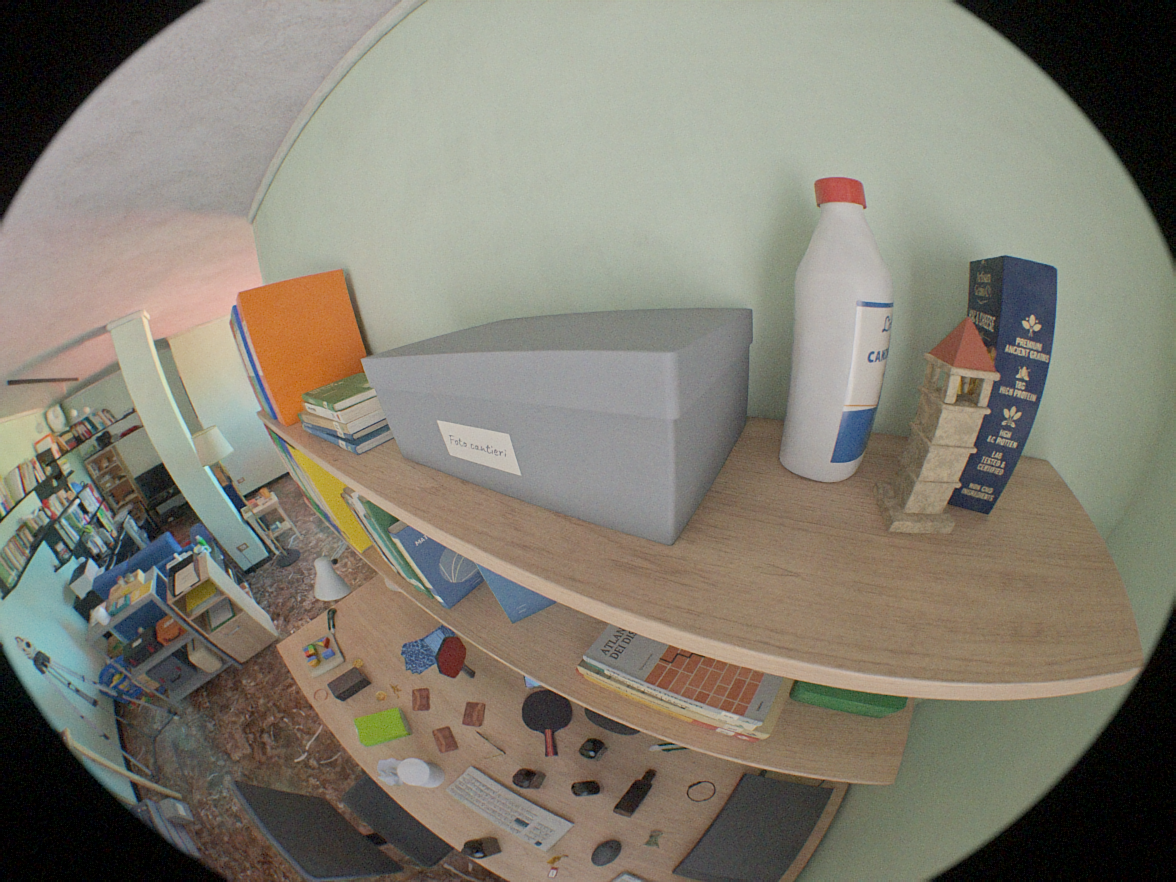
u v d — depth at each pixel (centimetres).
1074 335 10.8
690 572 18.9
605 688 41.8
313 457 45.5
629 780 55.4
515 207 39.4
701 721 31.8
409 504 29.5
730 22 12.2
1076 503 10.6
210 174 50.9
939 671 8.0
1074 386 12.5
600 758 63.4
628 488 20.7
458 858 45.7
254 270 190.5
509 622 56.0
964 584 11.7
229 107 26.3
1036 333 9.2
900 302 23.0
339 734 64.9
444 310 57.1
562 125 29.5
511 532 24.6
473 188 40.7
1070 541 8.7
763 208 25.7
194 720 73.8
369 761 57.3
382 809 49.9
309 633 107.0
